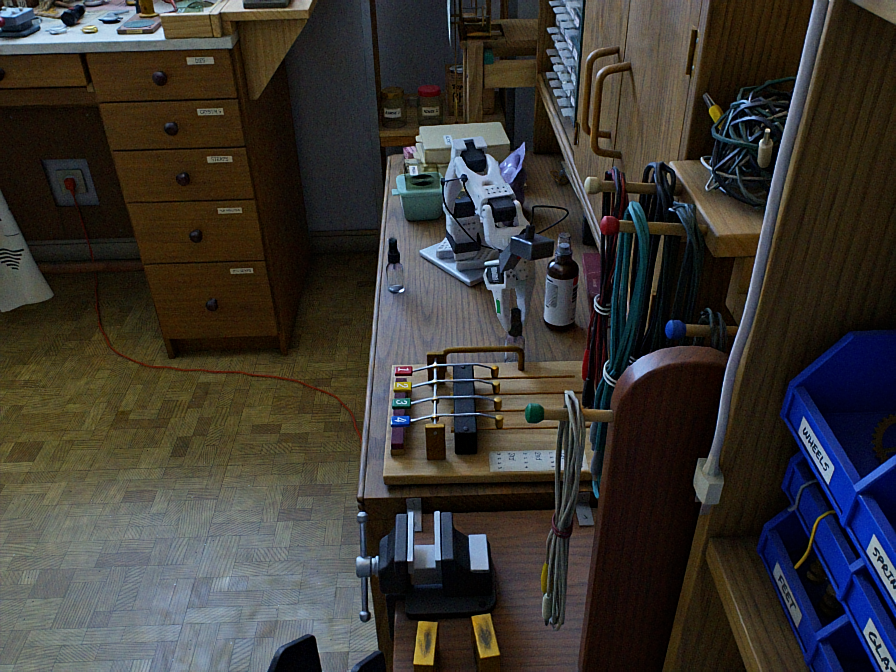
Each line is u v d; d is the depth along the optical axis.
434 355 1.074
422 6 2.398
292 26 1.873
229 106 1.904
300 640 0.246
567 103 1.532
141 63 1.840
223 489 1.917
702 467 0.550
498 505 0.975
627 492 0.628
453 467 0.973
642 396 0.572
